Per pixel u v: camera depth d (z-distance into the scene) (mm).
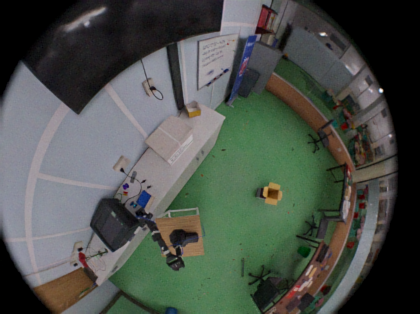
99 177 715
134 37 234
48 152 250
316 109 1633
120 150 792
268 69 1578
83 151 480
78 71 170
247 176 1887
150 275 1458
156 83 661
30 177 155
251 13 430
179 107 1075
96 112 431
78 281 470
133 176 1027
